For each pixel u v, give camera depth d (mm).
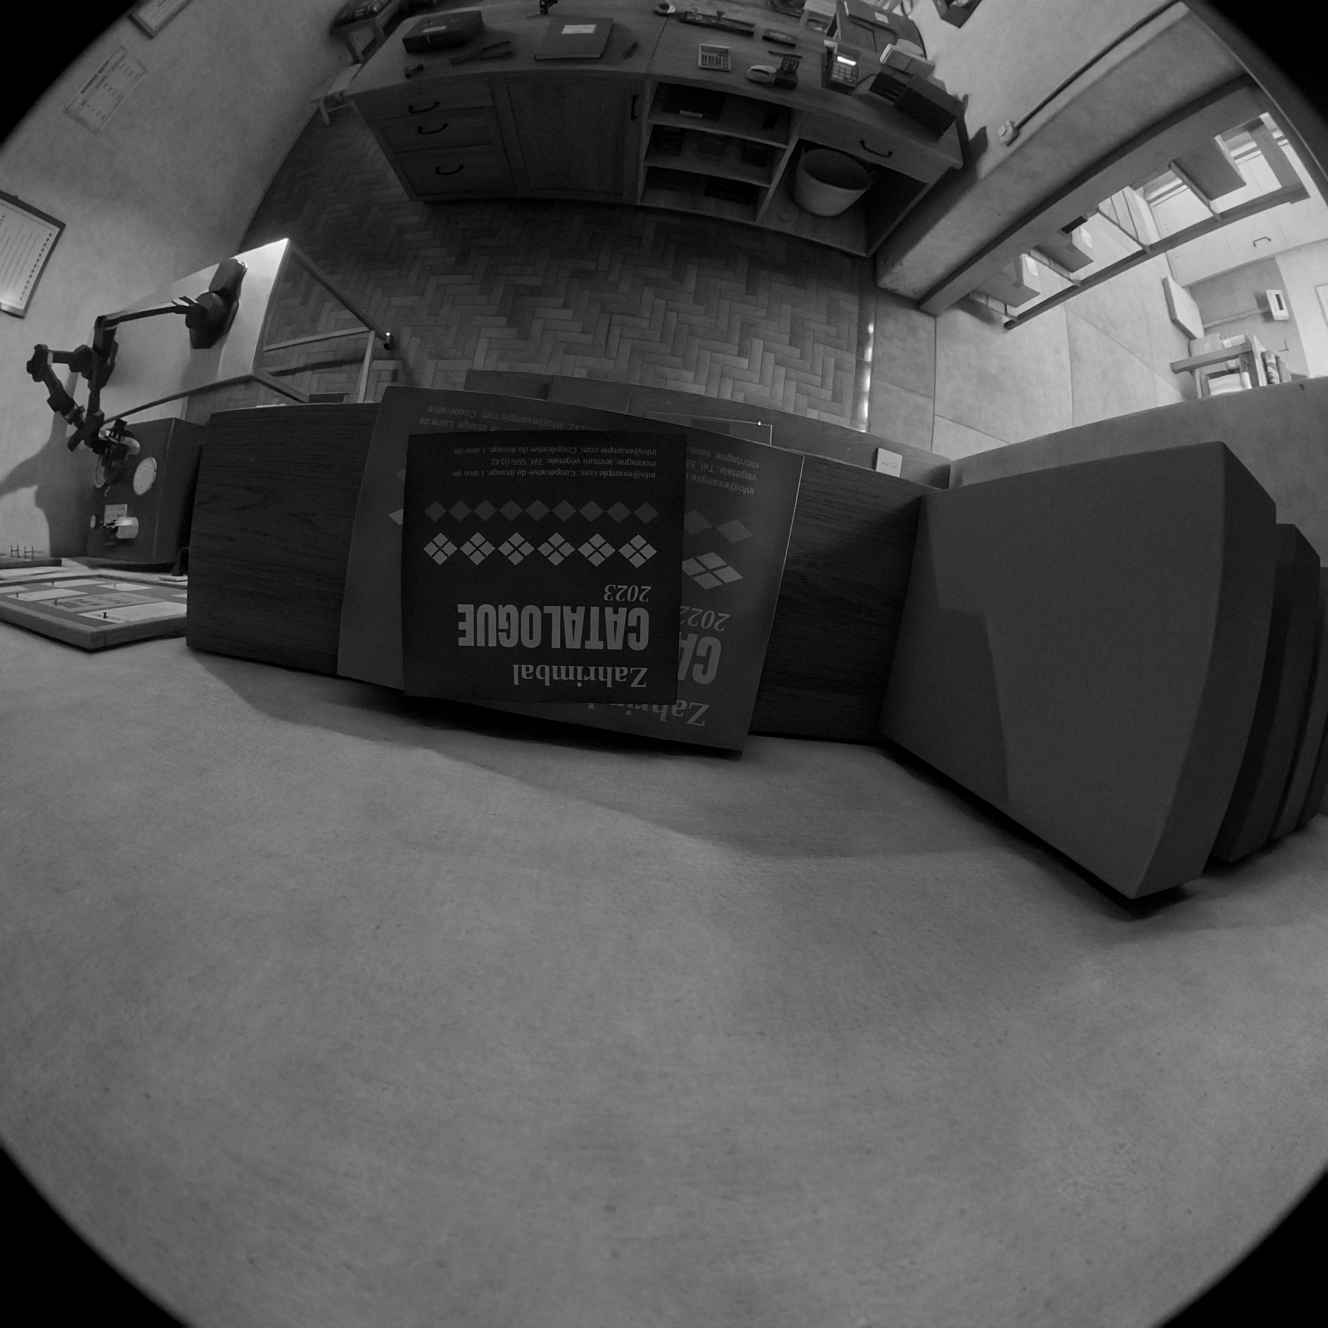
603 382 1222
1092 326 2075
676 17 850
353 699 393
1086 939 172
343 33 984
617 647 373
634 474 357
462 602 358
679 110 1162
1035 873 244
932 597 431
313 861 175
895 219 1524
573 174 1506
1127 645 214
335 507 415
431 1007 122
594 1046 122
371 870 183
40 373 491
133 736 208
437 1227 51
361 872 180
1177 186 1507
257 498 402
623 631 372
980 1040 123
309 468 406
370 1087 85
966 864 258
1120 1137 60
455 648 362
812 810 326
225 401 1718
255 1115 58
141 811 151
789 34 880
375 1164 62
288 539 413
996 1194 59
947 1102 98
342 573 425
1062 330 2064
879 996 152
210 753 230
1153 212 1935
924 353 2024
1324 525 294
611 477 355
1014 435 2124
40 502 876
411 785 270
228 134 932
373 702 397
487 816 256
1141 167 571
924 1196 66
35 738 143
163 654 376
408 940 149
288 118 1241
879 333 1993
